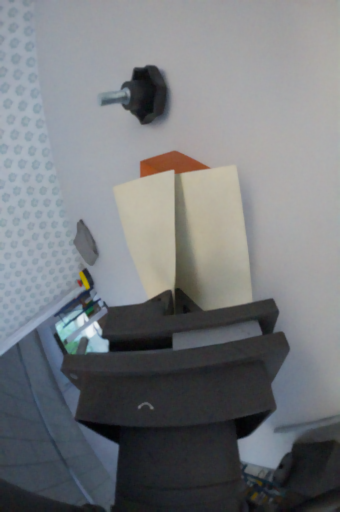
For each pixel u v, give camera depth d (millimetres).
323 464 108
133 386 65
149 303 92
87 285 944
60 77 260
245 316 77
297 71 59
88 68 183
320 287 104
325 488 85
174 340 77
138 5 89
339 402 114
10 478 1433
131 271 383
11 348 4760
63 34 181
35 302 845
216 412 54
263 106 84
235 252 121
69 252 893
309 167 82
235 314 79
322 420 136
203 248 128
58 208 732
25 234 654
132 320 86
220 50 81
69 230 833
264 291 148
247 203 126
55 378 7576
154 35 102
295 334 137
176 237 139
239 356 64
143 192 126
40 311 891
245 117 96
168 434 53
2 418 2374
